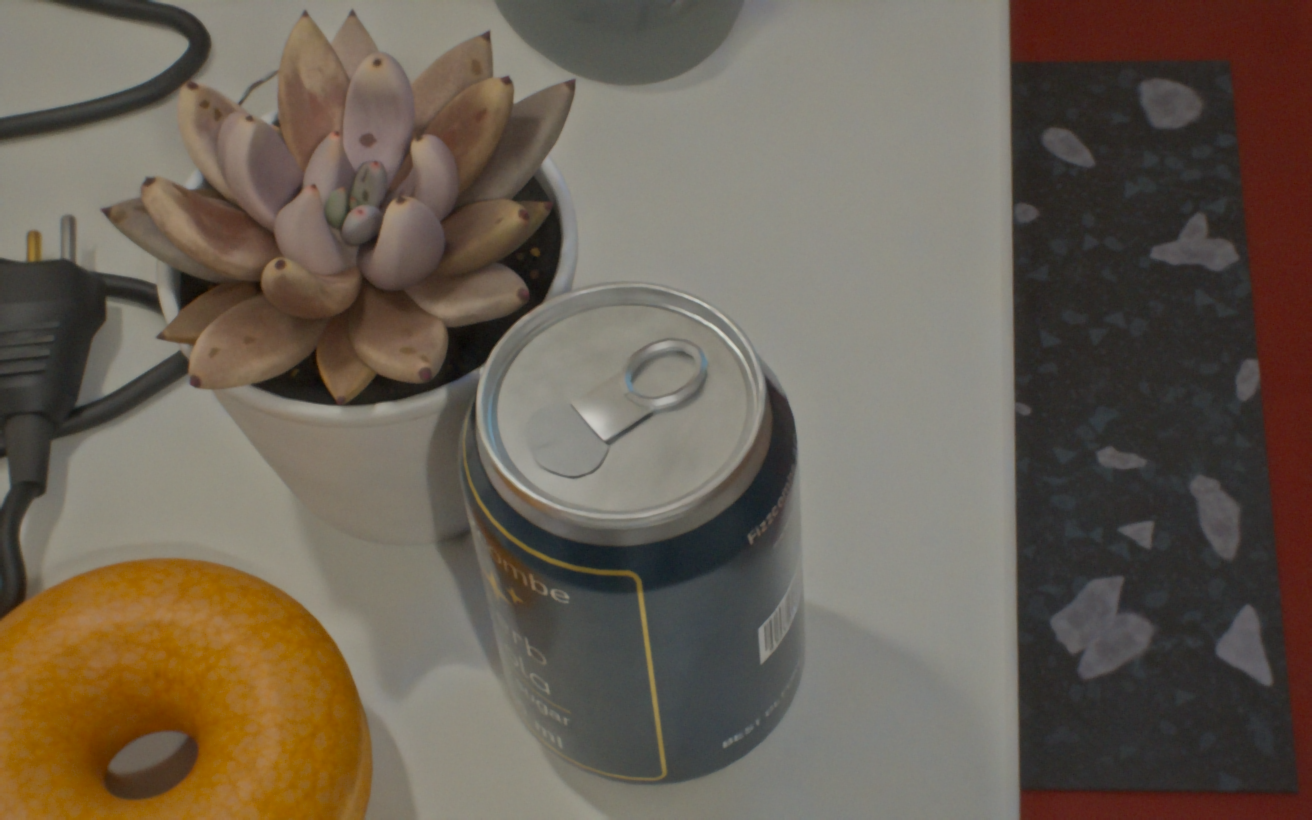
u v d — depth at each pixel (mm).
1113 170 1049
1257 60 1078
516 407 529
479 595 635
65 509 656
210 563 604
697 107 713
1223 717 918
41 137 721
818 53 720
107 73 732
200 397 671
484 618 632
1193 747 913
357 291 577
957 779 602
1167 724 918
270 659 582
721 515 518
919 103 709
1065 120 1064
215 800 565
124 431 667
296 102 594
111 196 708
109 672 589
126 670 590
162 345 681
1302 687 925
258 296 583
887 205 691
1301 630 937
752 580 536
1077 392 994
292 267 552
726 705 569
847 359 666
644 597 523
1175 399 990
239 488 656
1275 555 951
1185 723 918
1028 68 1080
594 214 695
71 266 671
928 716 611
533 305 594
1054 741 917
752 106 712
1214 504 964
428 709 620
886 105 709
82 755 585
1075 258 1027
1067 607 945
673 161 703
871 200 692
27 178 713
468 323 566
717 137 707
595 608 527
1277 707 919
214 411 669
